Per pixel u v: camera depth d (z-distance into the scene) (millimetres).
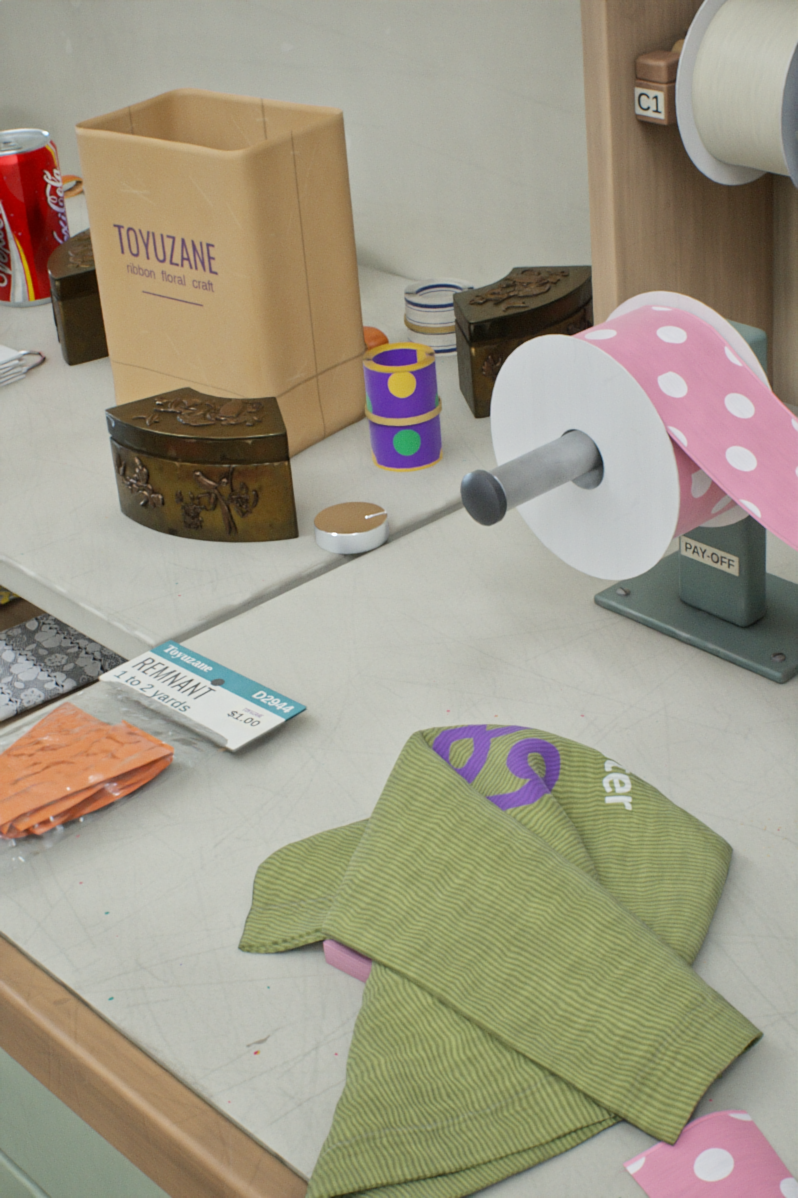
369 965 749
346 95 1419
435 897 749
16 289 1446
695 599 968
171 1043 733
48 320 1426
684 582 969
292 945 770
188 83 1560
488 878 751
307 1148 680
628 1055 682
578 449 848
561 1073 681
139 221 1157
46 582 1069
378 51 1374
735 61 961
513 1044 693
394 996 716
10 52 1748
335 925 751
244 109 1192
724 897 783
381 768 884
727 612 954
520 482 828
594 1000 702
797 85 934
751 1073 694
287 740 910
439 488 1129
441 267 1412
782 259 1152
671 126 1061
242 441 1059
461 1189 648
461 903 745
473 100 1320
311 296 1158
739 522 925
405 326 1356
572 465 846
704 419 830
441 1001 714
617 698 919
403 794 789
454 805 776
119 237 1175
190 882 821
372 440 1156
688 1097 664
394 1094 680
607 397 836
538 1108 677
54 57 1696
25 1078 857
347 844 808
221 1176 674
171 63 1568
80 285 1321
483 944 728
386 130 1400
